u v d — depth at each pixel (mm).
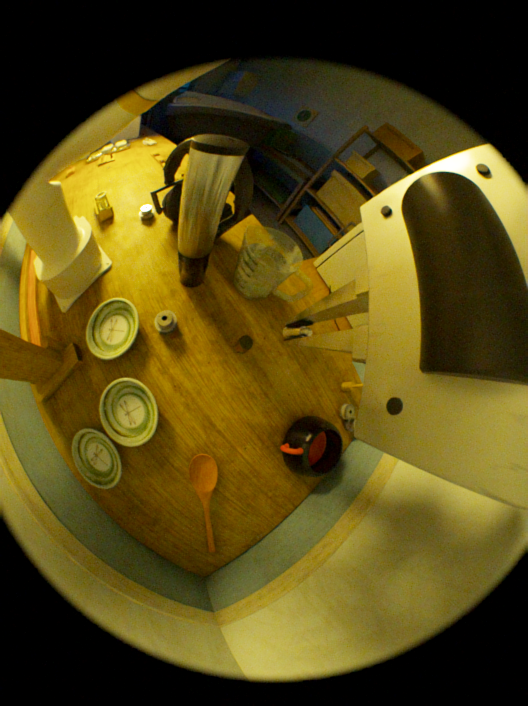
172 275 247
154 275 231
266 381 304
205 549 200
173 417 228
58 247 68
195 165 69
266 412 297
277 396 310
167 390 230
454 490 124
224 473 249
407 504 169
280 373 319
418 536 110
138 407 199
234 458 261
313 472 251
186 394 242
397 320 50
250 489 263
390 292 52
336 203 1058
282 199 1335
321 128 593
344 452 375
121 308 194
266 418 296
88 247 121
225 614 82
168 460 213
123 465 176
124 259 203
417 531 118
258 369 300
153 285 230
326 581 121
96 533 83
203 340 264
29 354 59
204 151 56
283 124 375
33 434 70
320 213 1373
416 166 418
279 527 270
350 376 405
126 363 203
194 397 247
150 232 226
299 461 254
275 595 118
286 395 319
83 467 129
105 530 104
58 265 87
